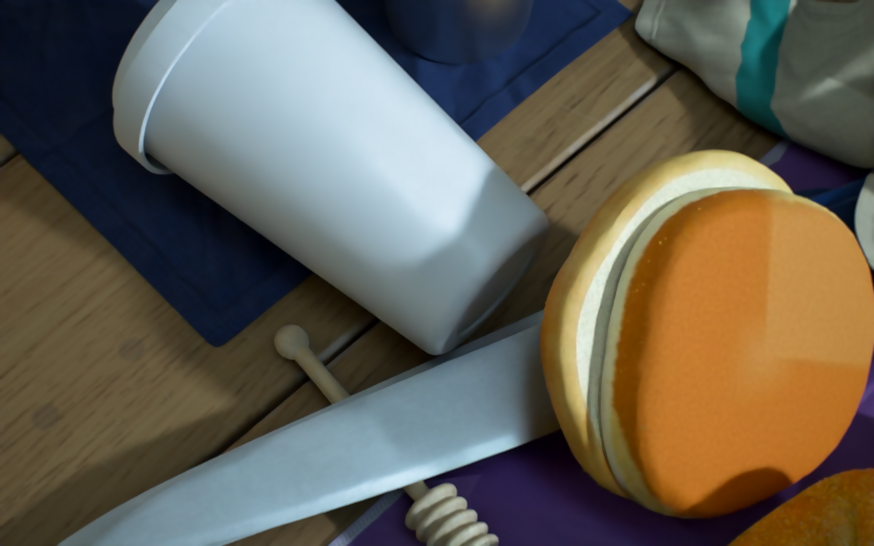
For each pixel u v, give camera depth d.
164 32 0.501
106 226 0.569
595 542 0.505
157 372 0.539
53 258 0.563
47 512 0.514
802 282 0.482
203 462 0.525
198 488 0.493
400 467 0.501
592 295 0.460
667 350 0.455
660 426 0.456
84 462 0.523
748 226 0.467
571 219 0.568
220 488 0.494
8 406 0.534
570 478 0.516
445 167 0.499
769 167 0.577
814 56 0.595
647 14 0.610
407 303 0.499
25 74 0.605
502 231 0.494
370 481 0.498
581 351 0.460
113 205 0.573
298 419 0.529
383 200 0.494
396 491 0.515
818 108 0.561
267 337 0.546
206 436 0.527
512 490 0.514
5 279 0.559
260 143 0.501
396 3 0.582
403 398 0.509
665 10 0.608
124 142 0.531
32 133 0.590
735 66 0.580
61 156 0.585
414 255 0.493
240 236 0.565
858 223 0.529
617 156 0.581
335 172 0.496
